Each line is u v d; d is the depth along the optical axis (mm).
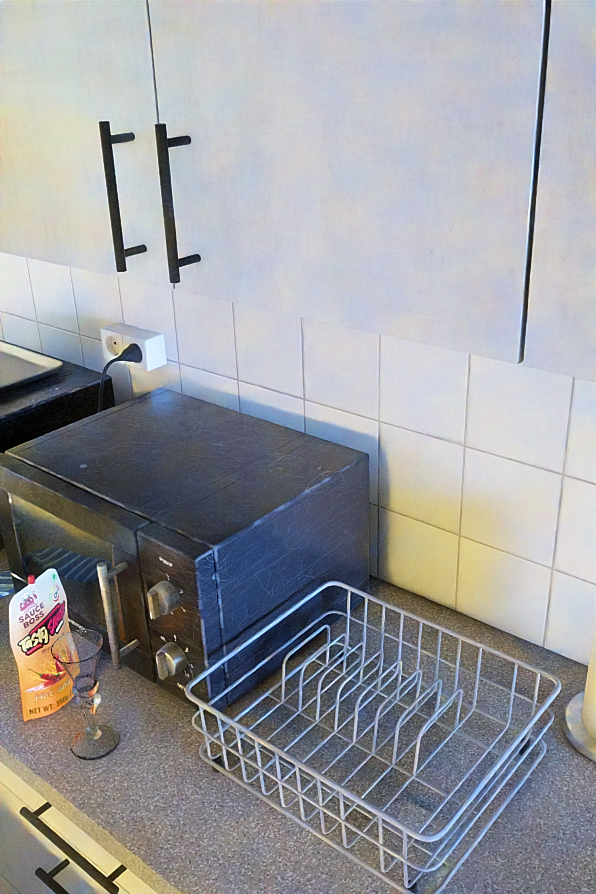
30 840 1318
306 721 1153
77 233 1110
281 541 1155
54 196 1114
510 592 1276
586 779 1046
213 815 1017
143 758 1102
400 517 1366
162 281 1034
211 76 872
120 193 1027
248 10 814
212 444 1315
